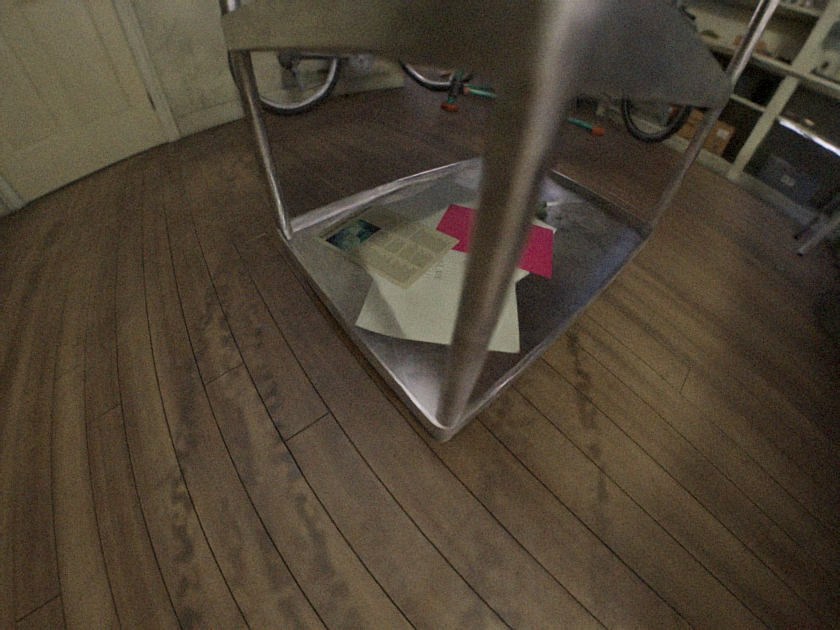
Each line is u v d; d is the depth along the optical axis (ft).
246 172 3.260
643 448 1.439
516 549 1.135
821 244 3.890
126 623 0.727
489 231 0.377
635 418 1.558
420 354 1.197
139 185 3.172
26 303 1.750
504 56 0.221
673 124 4.756
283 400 1.525
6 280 1.913
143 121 3.774
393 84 6.656
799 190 4.168
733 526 1.115
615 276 1.561
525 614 0.953
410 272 1.476
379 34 0.306
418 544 1.141
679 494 1.260
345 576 1.028
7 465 0.976
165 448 1.258
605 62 0.233
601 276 1.581
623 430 1.511
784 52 3.798
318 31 0.390
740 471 1.311
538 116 0.254
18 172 2.725
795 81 3.289
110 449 1.188
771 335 2.071
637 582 1.004
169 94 3.806
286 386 1.579
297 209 2.697
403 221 1.748
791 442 1.403
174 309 1.853
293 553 1.061
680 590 0.954
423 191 2.011
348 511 1.210
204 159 3.619
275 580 0.977
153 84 3.498
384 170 3.287
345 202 1.796
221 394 1.501
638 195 3.556
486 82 8.278
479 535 1.175
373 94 6.096
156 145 4.186
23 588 0.675
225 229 2.476
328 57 4.470
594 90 0.262
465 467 1.379
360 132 4.180
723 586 0.933
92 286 1.940
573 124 5.298
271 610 0.895
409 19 0.263
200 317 1.827
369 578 1.032
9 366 1.356
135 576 0.854
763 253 3.103
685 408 1.598
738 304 2.306
